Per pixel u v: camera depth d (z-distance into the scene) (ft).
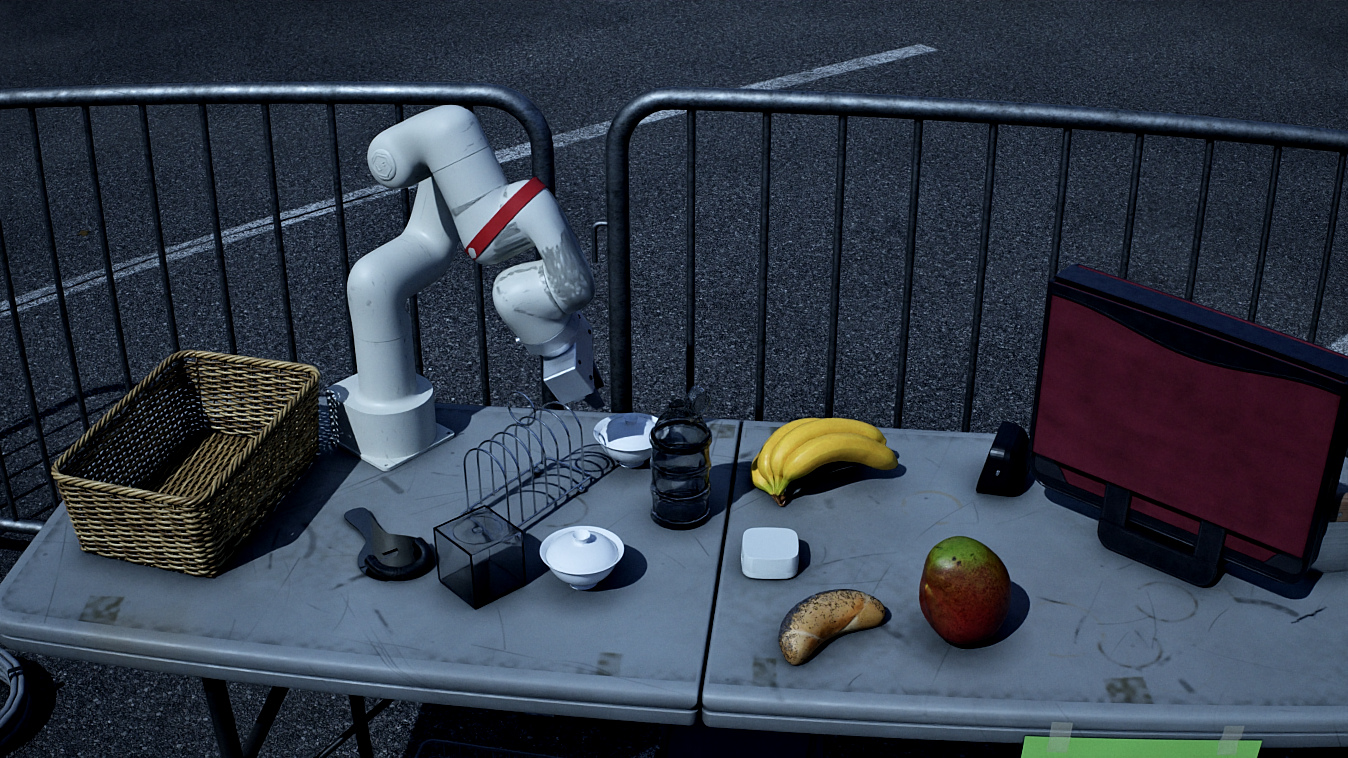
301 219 15.591
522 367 12.679
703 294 13.914
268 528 6.278
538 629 5.702
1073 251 14.848
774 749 7.106
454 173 5.887
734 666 5.511
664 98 7.705
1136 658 5.504
